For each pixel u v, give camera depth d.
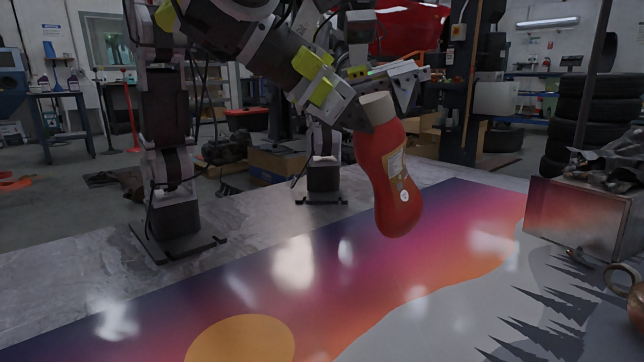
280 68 0.348
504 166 4.031
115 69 6.573
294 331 0.437
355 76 0.506
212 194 3.325
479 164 4.020
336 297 0.500
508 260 0.587
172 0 0.305
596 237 0.579
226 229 0.718
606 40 7.167
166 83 0.560
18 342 0.432
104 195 3.354
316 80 0.317
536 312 0.464
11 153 5.135
